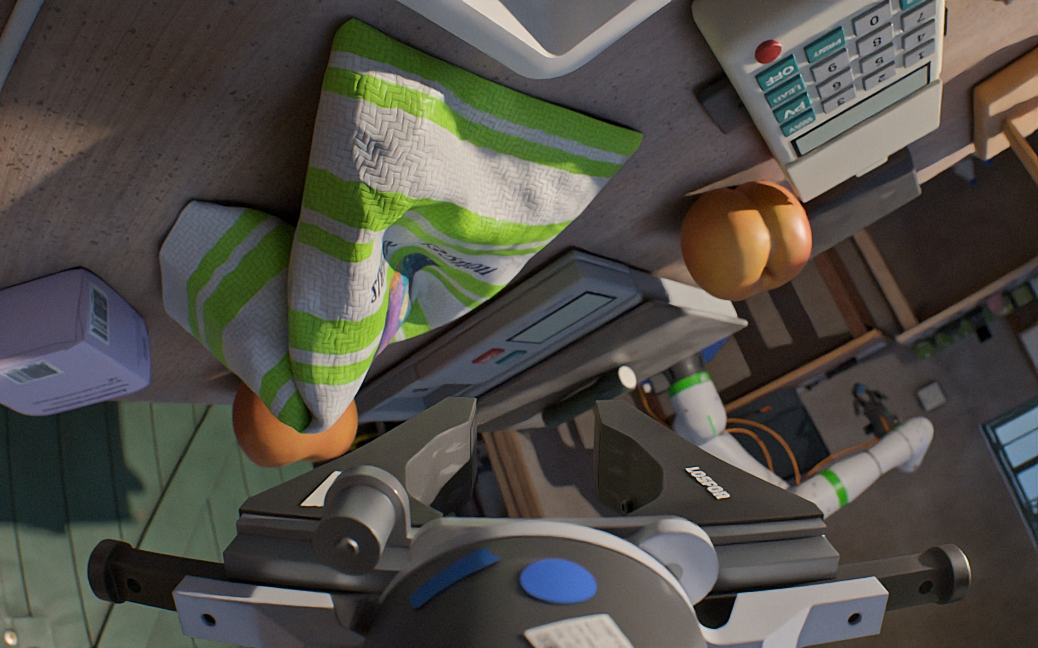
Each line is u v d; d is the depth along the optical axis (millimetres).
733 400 2802
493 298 465
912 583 114
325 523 94
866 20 250
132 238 247
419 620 70
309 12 194
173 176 228
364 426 3570
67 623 786
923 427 1822
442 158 235
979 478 2278
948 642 2182
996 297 1967
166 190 233
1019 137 475
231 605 90
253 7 182
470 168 268
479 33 204
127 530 1014
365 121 212
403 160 222
